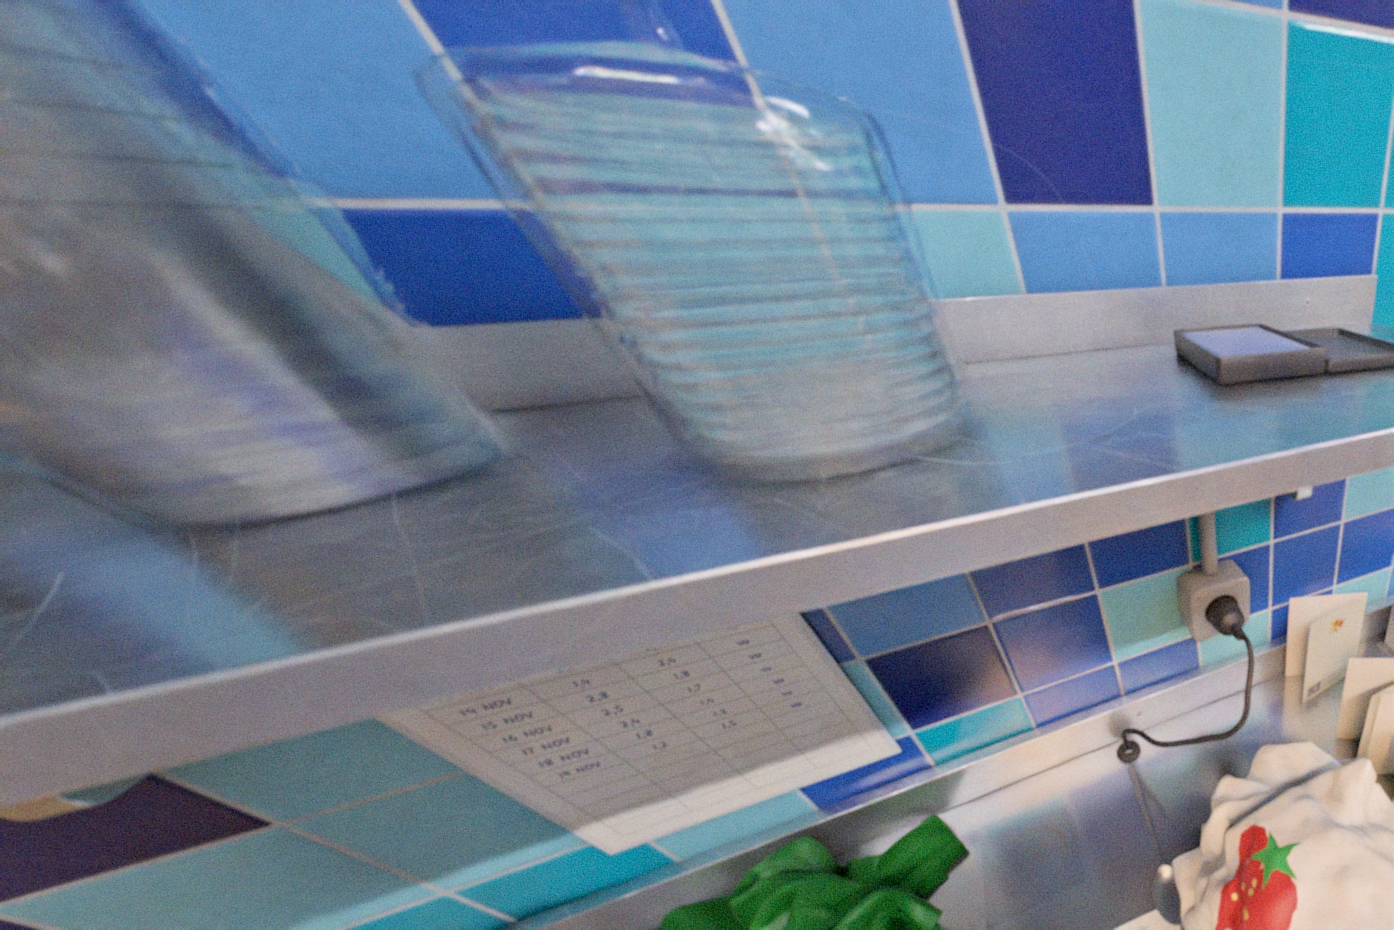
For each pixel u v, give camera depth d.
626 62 0.230
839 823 0.489
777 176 0.268
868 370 0.319
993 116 0.294
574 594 0.122
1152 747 0.612
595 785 0.382
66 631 0.113
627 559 0.135
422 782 0.335
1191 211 0.368
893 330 0.314
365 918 0.362
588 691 0.347
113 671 0.102
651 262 0.264
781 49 0.248
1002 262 0.333
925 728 0.500
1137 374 0.309
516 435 0.224
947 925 0.456
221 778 0.291
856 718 0.454
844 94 0.264
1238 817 0.376
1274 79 0.349
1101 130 0.320
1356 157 0.402
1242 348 0.302
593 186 0.243
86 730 0.097
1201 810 0.544
